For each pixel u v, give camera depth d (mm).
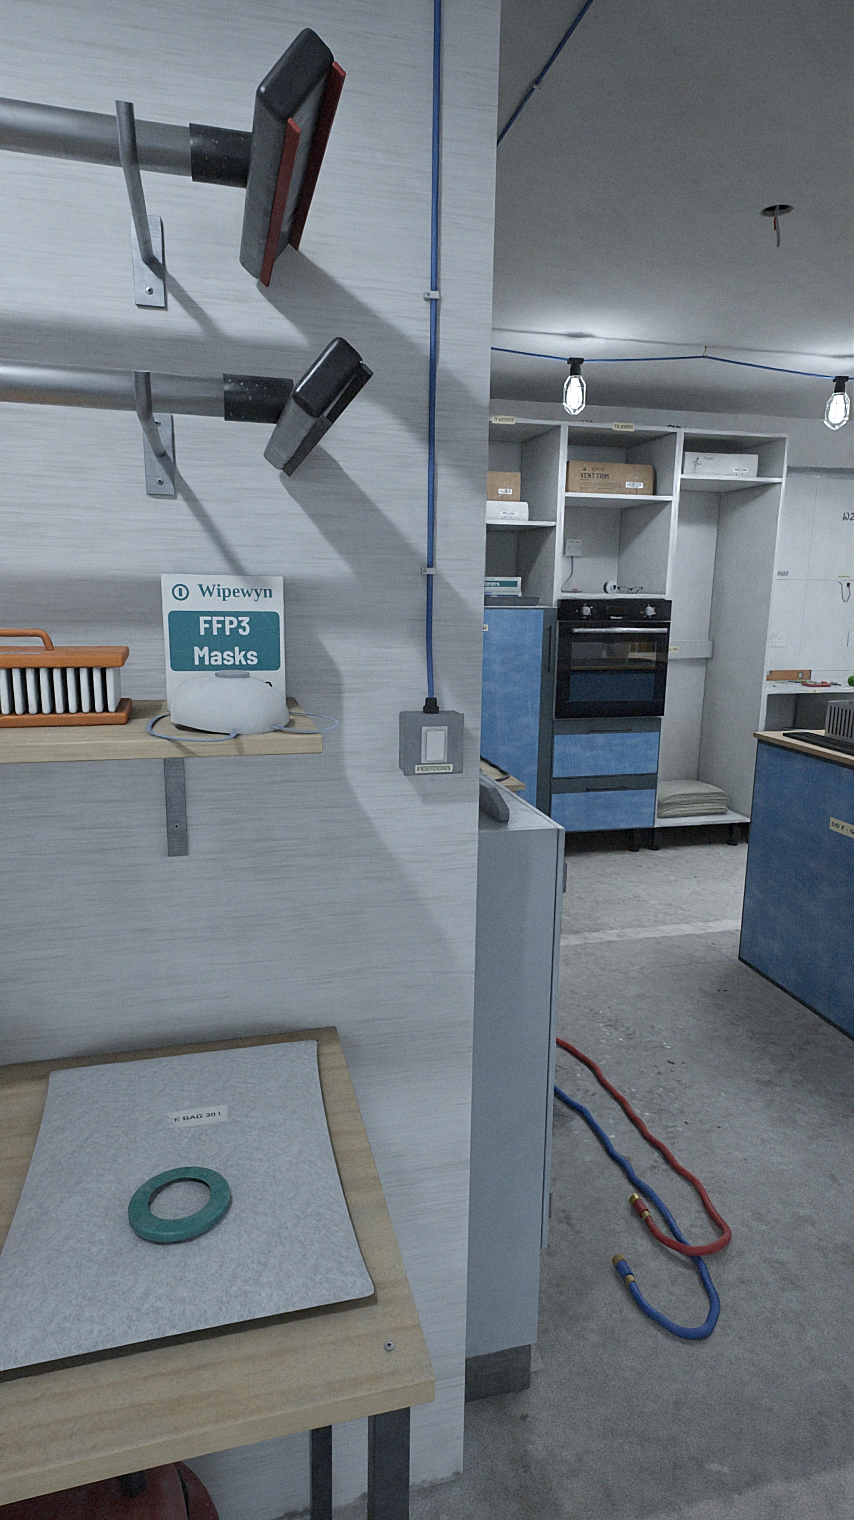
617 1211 2020
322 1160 896
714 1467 1456
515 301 2998
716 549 5021
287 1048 1123
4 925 1084
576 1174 2141
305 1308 735
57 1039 1128
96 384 795
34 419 985
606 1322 1723
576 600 4249
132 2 935
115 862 1102
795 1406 1564
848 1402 1575
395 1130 1277
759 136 1909
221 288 1005
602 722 4438
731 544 4878
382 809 1175
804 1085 2543
